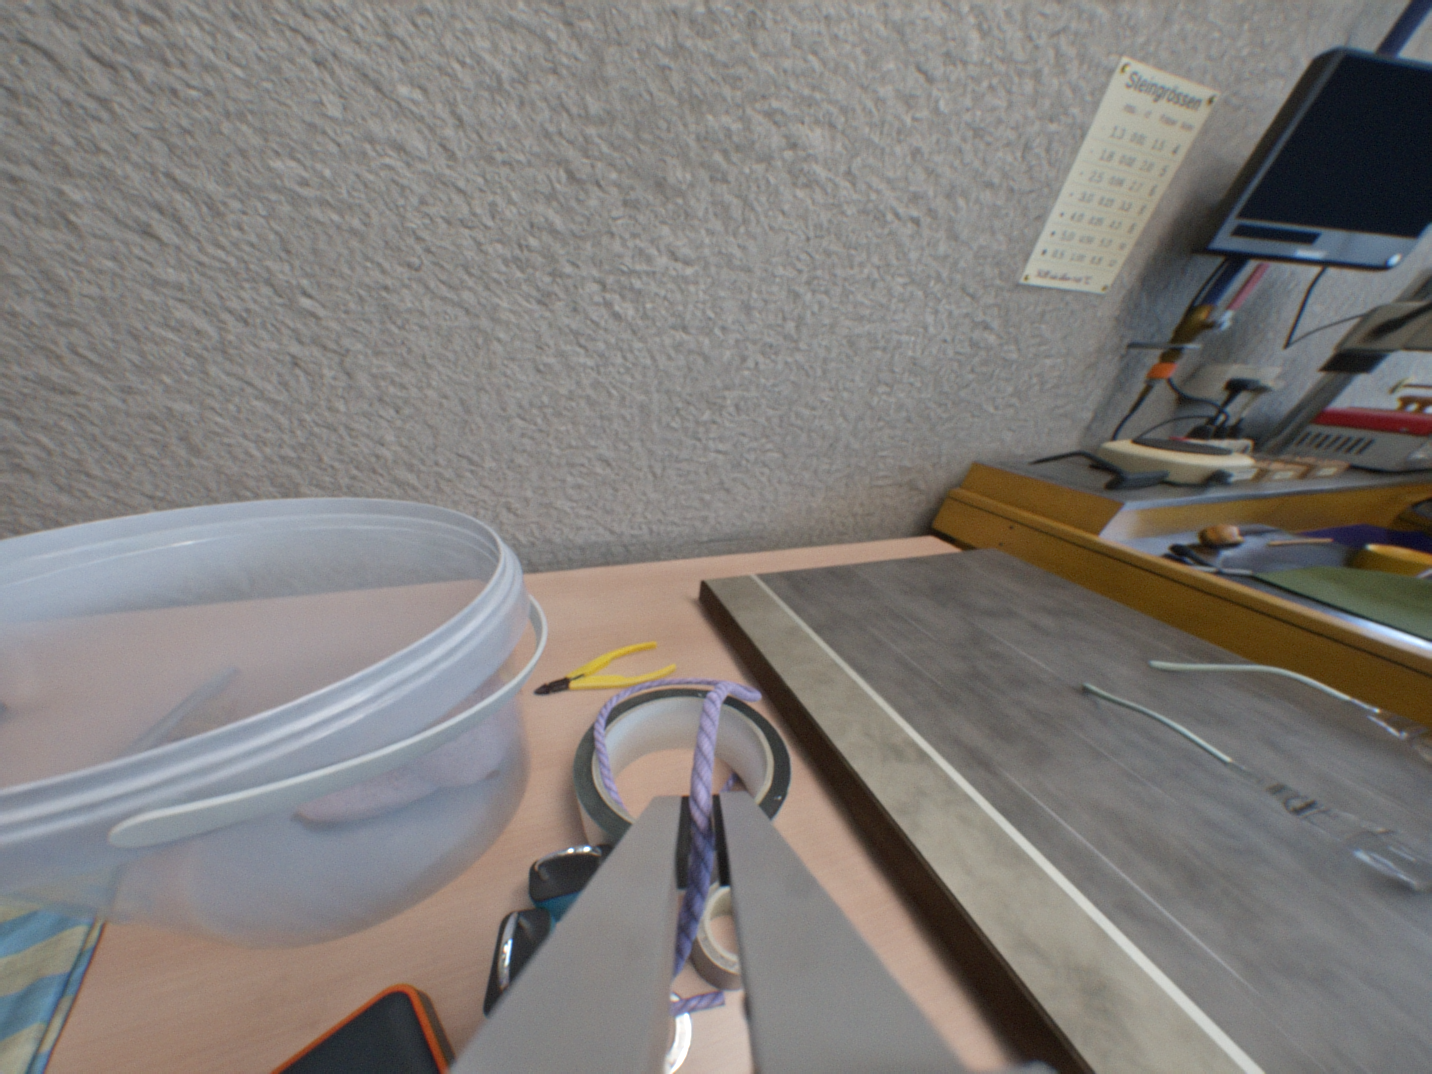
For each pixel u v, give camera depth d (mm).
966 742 277
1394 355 854
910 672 335
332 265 347
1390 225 499
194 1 260
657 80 335
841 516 692
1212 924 192
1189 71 437
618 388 470
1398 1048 160
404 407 423
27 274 306
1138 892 203
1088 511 521
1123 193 494
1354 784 263
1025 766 263
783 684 318
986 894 199
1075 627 405
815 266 450
